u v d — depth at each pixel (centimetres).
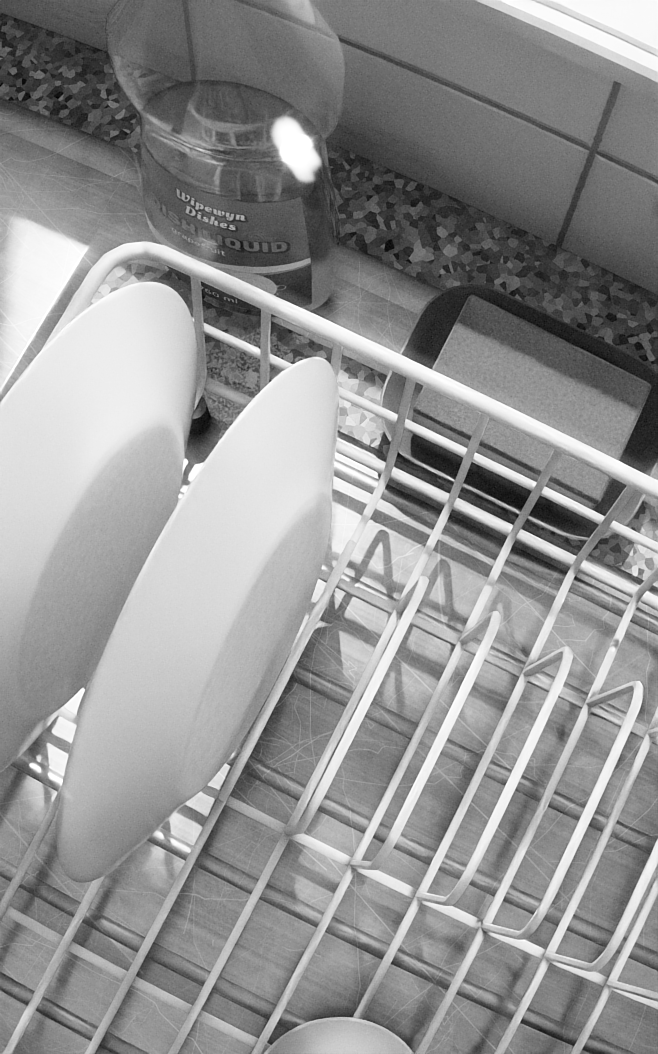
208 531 37.1
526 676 54.2
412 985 53.0
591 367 55.5
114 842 41.5
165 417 44.6
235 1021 52.5
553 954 50.0
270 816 55.1
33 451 38.2
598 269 61.9
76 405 39.4
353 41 54.7
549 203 59.0
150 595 35.8
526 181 58.3
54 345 38.1
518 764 45.8
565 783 55.4
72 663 45.7
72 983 52.9
